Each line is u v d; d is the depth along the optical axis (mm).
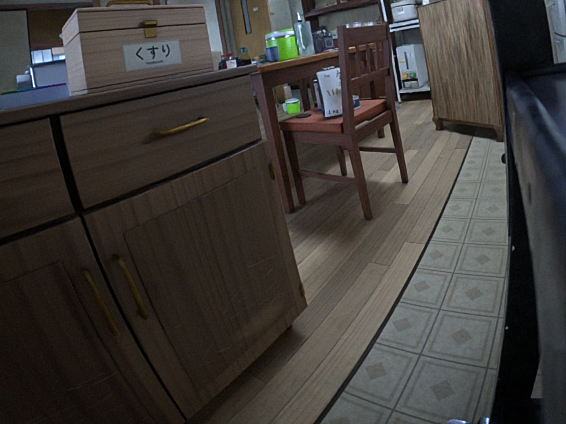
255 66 667
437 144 1863
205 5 5705
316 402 429
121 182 404
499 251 785
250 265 559
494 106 1650
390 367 492
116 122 418
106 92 409
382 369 491
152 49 559
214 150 555
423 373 456
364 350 556
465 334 530
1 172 274
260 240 594
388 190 1406
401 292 734
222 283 497
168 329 388
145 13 556
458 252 844
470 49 1766
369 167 1741
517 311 254
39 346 234
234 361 462
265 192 635
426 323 599
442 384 416
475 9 1683
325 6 3977
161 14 583
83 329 289
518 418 213
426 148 1841
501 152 1496
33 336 234
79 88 494
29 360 216
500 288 637
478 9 1663
